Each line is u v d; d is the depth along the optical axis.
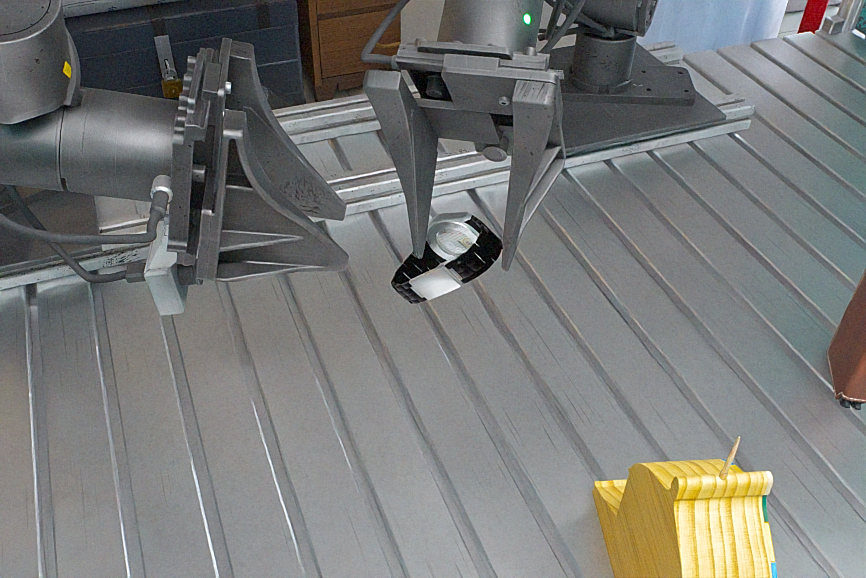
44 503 0.587
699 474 0.451
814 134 0.934
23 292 0.727
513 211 0.486
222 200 0.439
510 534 0.561
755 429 0.629
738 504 0.427
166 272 0.508
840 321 0.715
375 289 0.736
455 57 0.444
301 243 0.488
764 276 0.757
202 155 0.462
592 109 0.895
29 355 0.675
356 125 0.913
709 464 0.465
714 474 0.420
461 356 0.679
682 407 0.643
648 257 0.774
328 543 0.554
